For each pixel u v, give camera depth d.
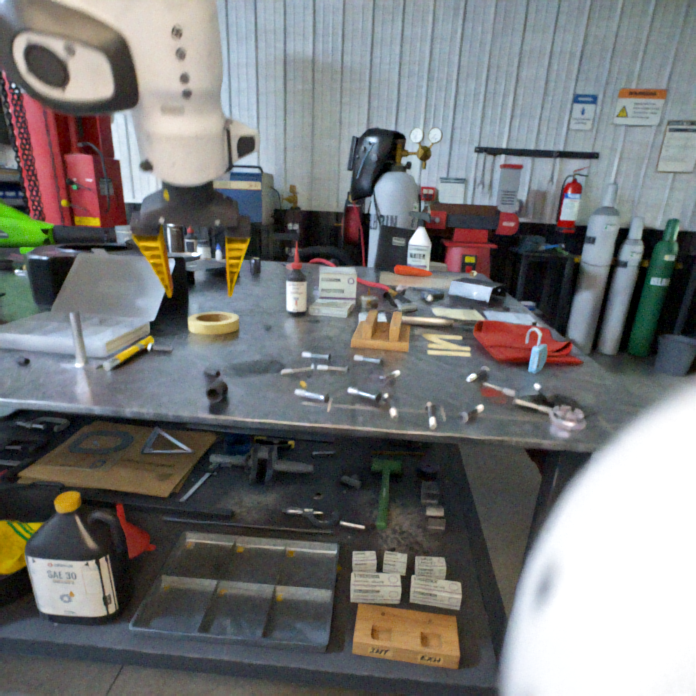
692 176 3.584
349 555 1.193
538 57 3.391
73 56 0.348
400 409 0.670
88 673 1.150
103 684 1.126
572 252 3.844
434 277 1.847
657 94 3.399
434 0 3.308
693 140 3.480
